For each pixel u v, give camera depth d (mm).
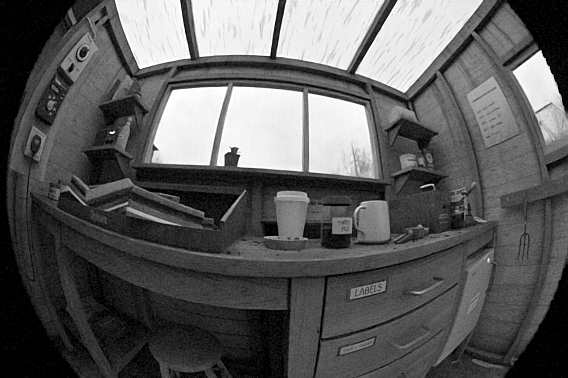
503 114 344
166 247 203
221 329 682
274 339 621
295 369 204
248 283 241
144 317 500
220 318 696
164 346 296
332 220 337
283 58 1035
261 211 852
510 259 280
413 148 1128
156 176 754
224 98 903
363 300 250
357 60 960
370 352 227
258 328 681
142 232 210
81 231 154
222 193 623
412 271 278
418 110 1134
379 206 375
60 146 273
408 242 335
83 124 448
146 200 222
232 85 931
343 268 241
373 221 370
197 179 809
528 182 221
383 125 1103
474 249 359
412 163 849
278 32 787
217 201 685
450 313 279
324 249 329
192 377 394
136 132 787
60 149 277
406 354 238
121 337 284
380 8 536
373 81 1151
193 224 281
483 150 562
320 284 249
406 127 932
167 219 241
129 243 187
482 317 309
